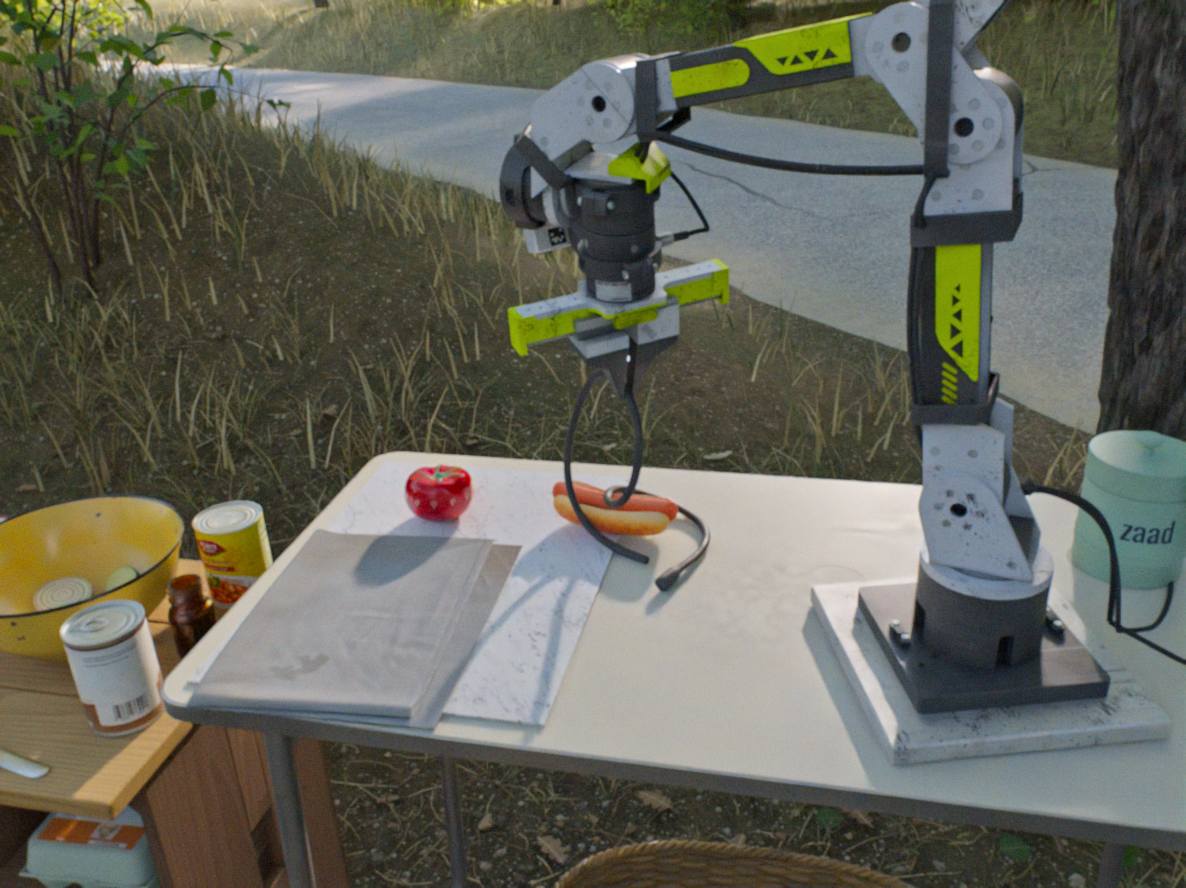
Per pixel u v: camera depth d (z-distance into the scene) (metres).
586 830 1.547
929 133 0.621
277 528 2.030
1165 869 1.440
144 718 1.000
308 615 0.882
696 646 0.835
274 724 0.779
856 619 0.831
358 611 0.885
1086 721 0.713
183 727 1.018
